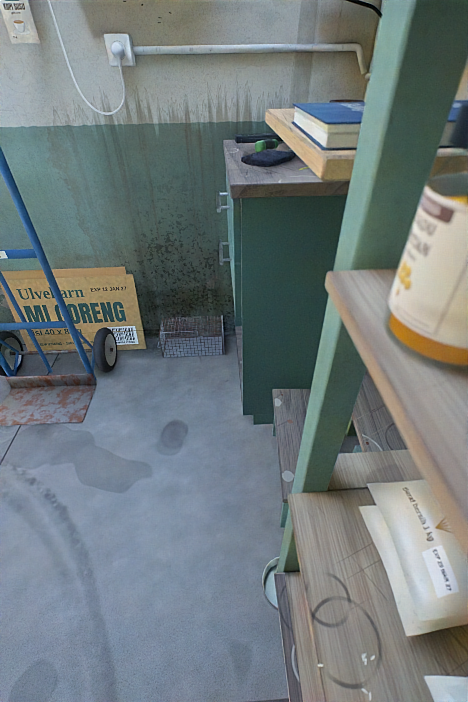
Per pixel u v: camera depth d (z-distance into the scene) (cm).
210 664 76.6
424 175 22.0
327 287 26.0
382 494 40.2
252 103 109.0
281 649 78.4
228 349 161.5
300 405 106.0
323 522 46.3
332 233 80.3
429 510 35.6
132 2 92.6
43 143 112.6
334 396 36.0
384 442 72.1
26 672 76.0
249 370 108.5
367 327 20.4
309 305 93.4
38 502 105.7
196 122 111.4
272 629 81.2
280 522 97.8
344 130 30.8
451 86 19.0
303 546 44.0
